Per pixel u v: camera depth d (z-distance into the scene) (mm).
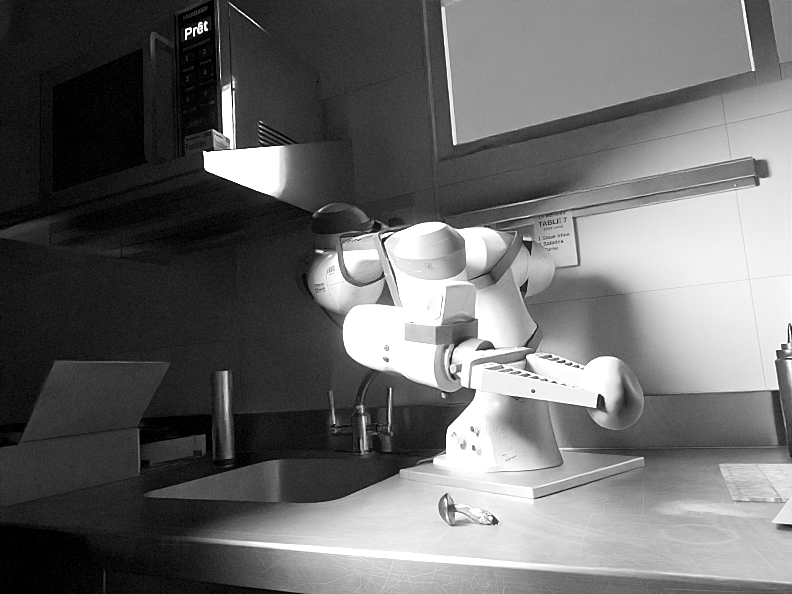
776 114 1056
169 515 807
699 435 1050
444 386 672
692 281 1094
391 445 1319
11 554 822
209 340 1613
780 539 524
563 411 1159
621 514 645
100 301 1827
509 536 592
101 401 1101
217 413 1253
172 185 1112
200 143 1030
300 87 1380
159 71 1195
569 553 527
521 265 931
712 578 448
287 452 1430
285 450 1446
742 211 1067
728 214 1077
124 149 1240
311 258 1004
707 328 1076
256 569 634
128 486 1084
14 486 989
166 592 751
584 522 624
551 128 1259
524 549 547
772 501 652
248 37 1216
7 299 2045
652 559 496
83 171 1295
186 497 1088
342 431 1315
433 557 548
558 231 1200
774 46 1084
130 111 1242
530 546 555
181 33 1175
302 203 1220
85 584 819
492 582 520
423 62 1388
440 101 1381
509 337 912
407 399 1333
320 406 1435
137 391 1163
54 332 1915
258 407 1519
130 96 1246
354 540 618
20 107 2108
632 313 1136
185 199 1189
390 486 902
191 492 1100
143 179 1028
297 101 1360
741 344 1050
